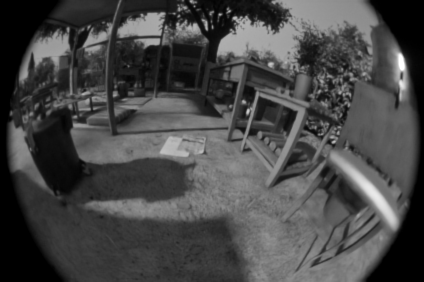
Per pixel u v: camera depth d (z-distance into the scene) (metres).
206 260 0.300
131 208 0.414
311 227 0.413
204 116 1.772
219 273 0.257
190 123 1.436
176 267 0.254
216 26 2.597
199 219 0.459
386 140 0.092
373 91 0.122
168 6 1.434
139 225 0.360
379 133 0.119
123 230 0.312
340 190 0.291
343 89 1.133
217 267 0.278
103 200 0.384
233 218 0.486
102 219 0.305
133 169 0.623
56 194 0.199
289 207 0.552
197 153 0.908
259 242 0.381
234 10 2.388
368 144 0.160
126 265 0.194
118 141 0.825
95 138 0.772
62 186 0.245
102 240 0.228
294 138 0.515
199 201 0.545
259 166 0.888
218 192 0.618
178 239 0.358
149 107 1.777
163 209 0.463
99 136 0.815
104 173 0.520
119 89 2.154
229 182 0.698
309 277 0.170
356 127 0.205
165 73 3.355
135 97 2.374
